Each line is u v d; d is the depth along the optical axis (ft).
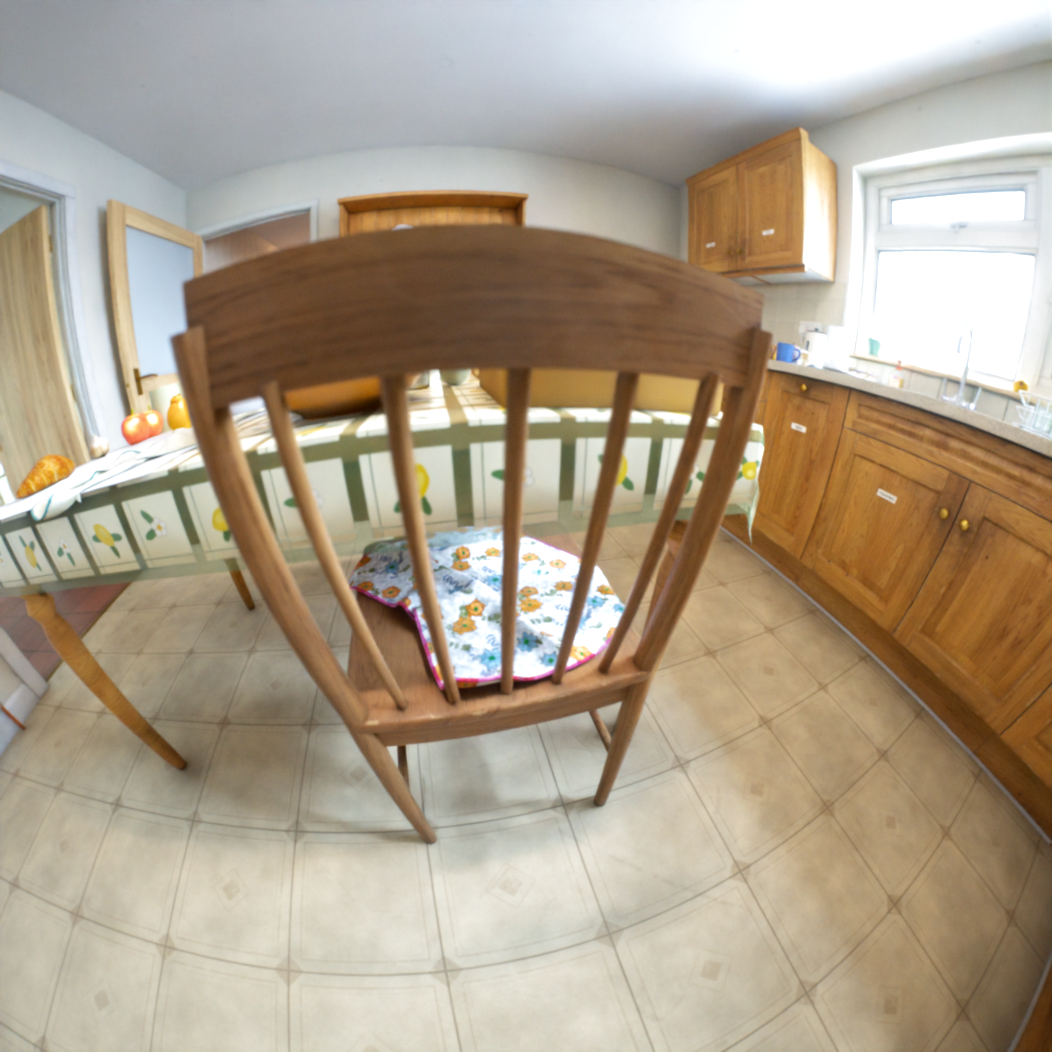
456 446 1.070
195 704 2.368
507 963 1.097
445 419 1.031
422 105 3.227
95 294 2.313
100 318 2.571
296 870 1.411
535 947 1.186
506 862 1.686
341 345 0.465
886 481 2.527
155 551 0.888
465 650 1.483
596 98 3.119
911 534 2.289
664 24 1.355
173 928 0.747
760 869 1.407
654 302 0.540
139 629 3.041
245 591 3.570
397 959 1.053
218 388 0.445
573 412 1.144
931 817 1.182
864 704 2.363
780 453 4.025
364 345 0.473
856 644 3.090
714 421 1.218
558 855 1.728
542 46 2.014
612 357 0.571
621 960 1.077
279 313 0.413
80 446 2.846
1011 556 1.247
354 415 1.227
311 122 2.977
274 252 0.359
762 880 1.335
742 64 1.645
